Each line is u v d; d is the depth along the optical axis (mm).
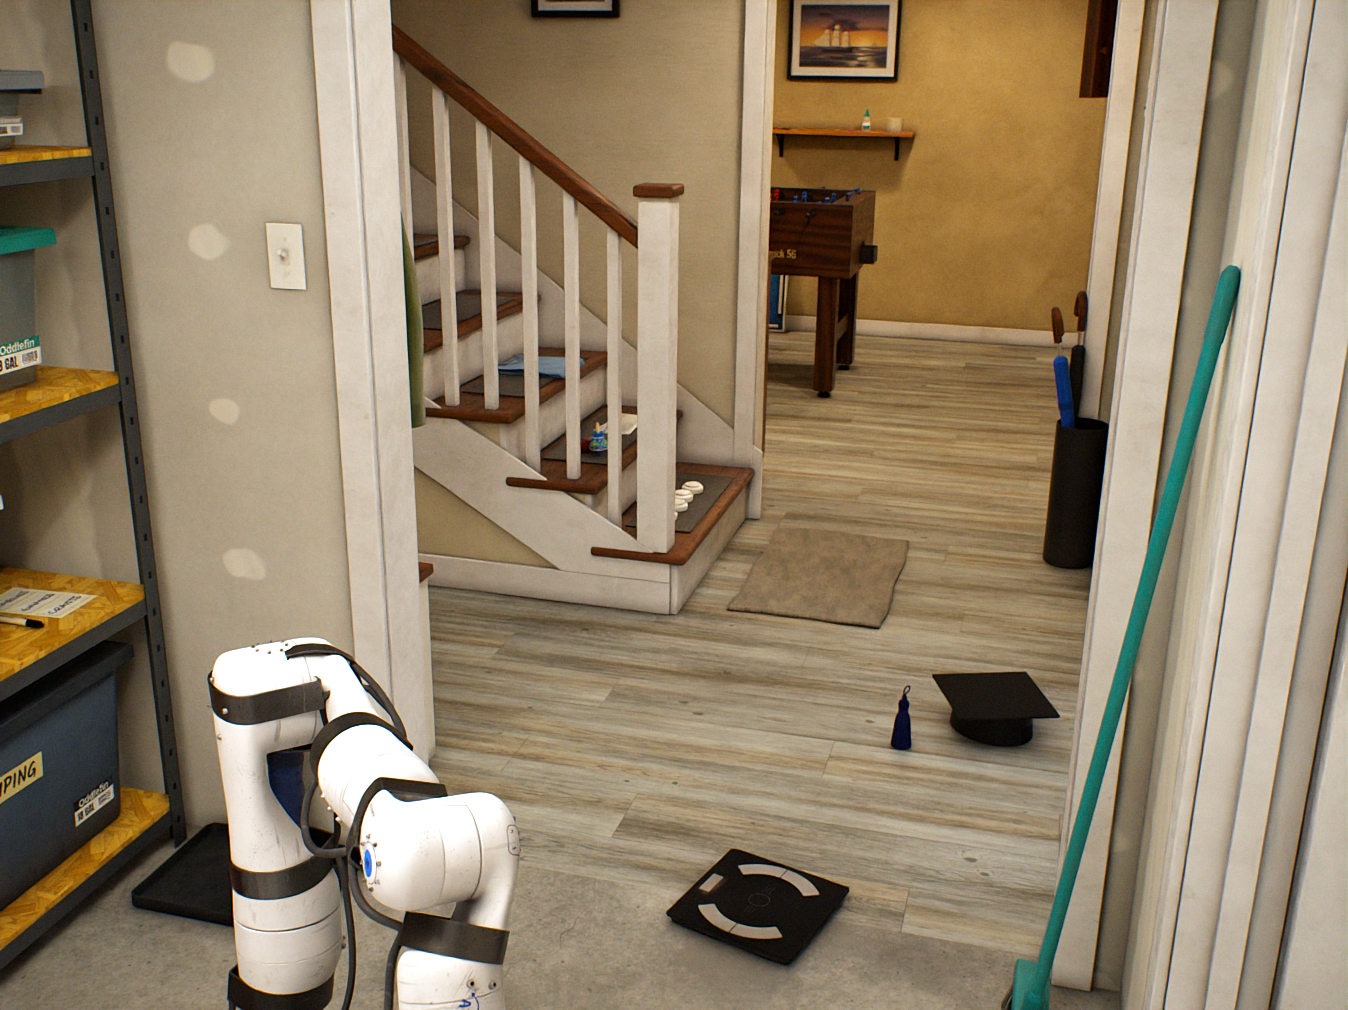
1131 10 3936
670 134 4430
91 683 2485
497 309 4397
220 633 2654
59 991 2318
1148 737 2199
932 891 2627
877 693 3445
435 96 3669
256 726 1111
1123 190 4090
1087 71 4750
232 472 2533
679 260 4549
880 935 2493
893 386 6683
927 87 7423
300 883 1155
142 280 2462
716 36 4297
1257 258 1474
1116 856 2277
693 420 4690
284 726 1124
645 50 4371
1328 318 1441
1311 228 1430
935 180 7558
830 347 6343
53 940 2450
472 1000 877
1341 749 1544
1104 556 2112
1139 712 2191
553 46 4449
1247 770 1613
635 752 3138
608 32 4386
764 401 5120
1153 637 2147
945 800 2951
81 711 2495
